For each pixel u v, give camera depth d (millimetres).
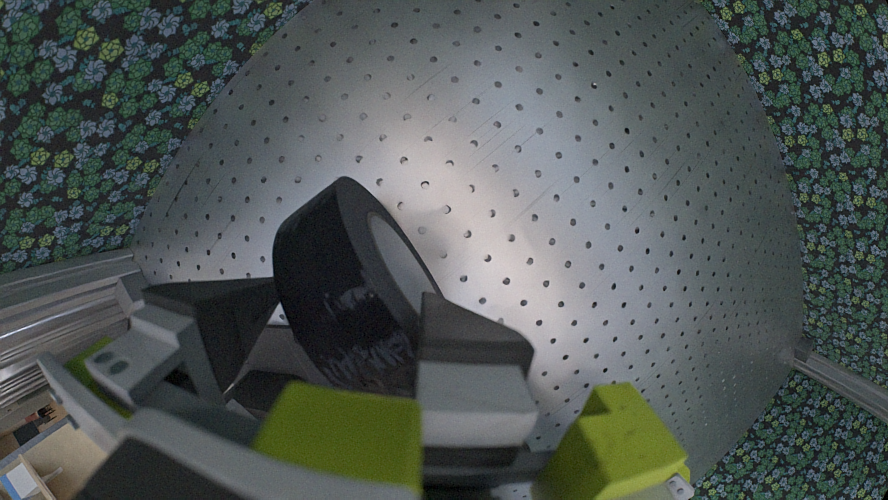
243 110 204
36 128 56
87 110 91
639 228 201
